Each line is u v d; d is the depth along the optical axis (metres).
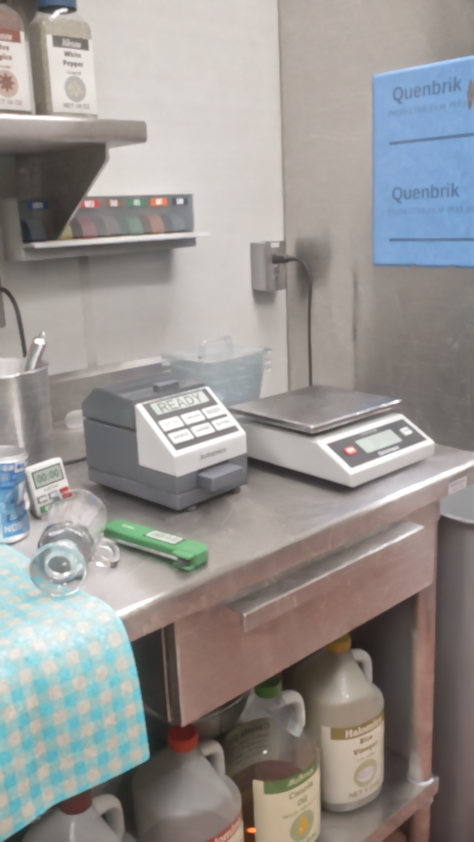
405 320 1.720
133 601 0.840
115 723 0.792
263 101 1.832
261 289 1.873
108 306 1.637
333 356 1.898
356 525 1.063
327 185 1.807
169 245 1.619
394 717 1.594
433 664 1.371
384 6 1.602
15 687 0.728
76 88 1.259
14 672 0.731
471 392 1.633
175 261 1.735
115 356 1.669
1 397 1.139
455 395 1.663
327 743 1.329
